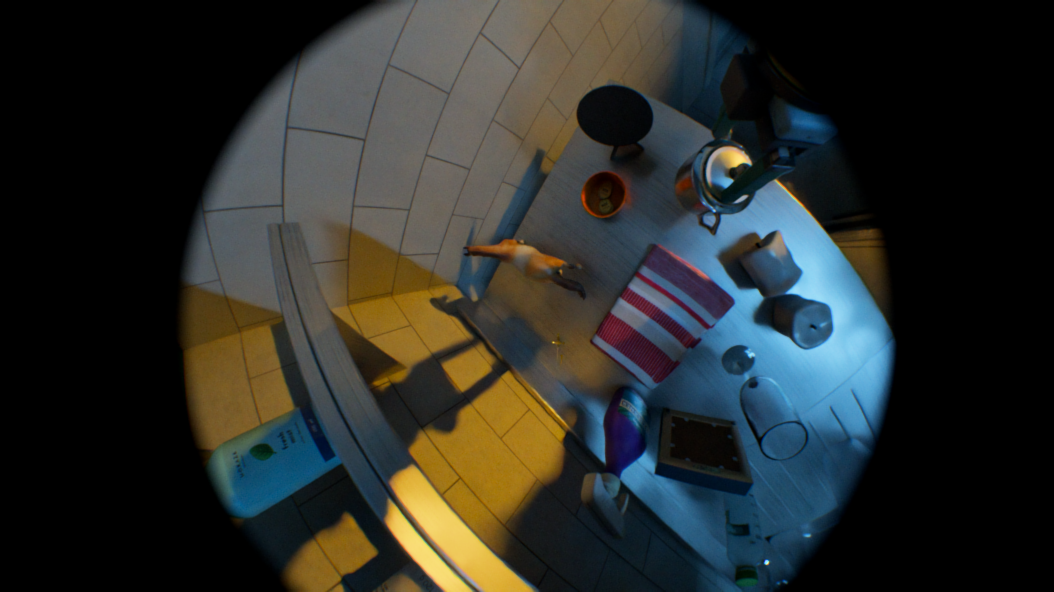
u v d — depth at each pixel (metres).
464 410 0.382
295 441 0.135
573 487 0.379
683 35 0.367
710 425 0.355
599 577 0.268
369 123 0.203
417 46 0.163
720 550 0.381
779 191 0.226
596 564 0.285
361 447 0.098
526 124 0.376
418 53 0.171
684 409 0.399
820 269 0.218
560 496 0.354
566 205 0.421
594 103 0.262
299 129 0.147
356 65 0.139
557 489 0.362
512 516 0.293
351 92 0.159
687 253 0.333
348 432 0.098
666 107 0.273
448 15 0.148
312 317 0.124
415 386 0.362
